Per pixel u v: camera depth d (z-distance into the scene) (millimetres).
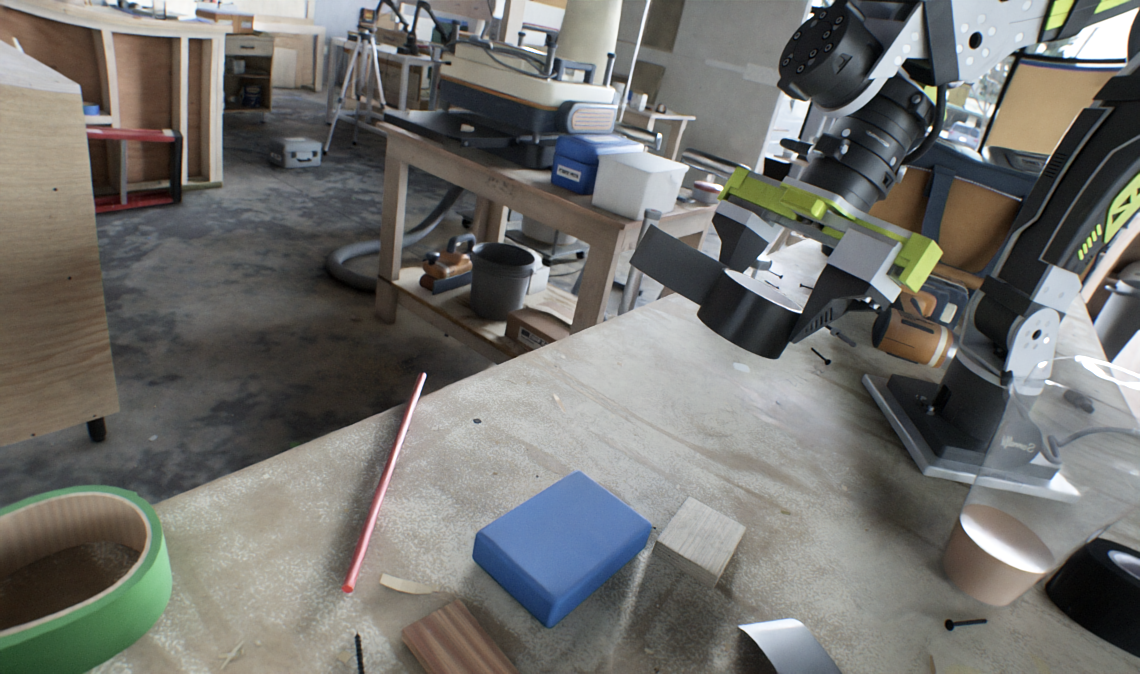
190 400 1886
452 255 2491
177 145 3138
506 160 2138
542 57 2140
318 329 2428
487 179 2029
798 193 447
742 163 6050
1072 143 518
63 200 1299
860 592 415
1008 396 569
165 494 1530
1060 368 929
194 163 3602
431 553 375
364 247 3139
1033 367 568
